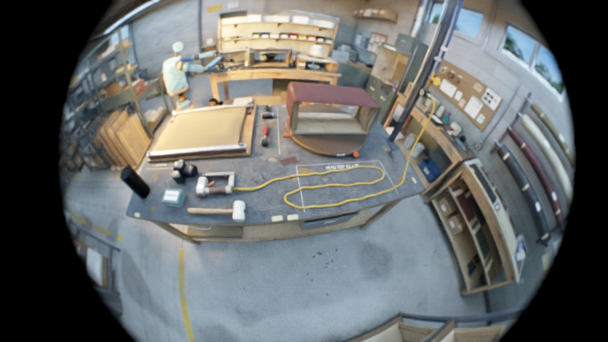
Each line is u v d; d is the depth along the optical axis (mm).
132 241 698
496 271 615
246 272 1026
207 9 2328
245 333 605
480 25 736
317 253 1280
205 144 776
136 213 407
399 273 1180
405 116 985
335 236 1425
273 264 1137
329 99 833
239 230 1115
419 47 1821
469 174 1181
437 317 466
